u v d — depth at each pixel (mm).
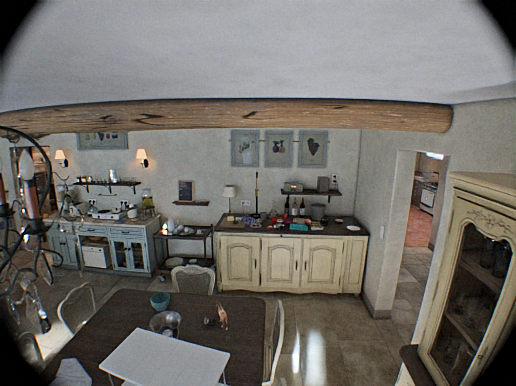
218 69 971
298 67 930
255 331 1826
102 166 3921
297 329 2814
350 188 3782
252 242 3254
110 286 3515
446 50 628
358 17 492
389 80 1077
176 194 3951
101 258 3742
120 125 1872
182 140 3765
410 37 572
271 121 1784
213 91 1499
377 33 569
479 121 1399
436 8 410
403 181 2580
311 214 3705
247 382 1404
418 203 7459
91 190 4020
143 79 1121
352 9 459
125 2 423
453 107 1645
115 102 1838
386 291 2862
